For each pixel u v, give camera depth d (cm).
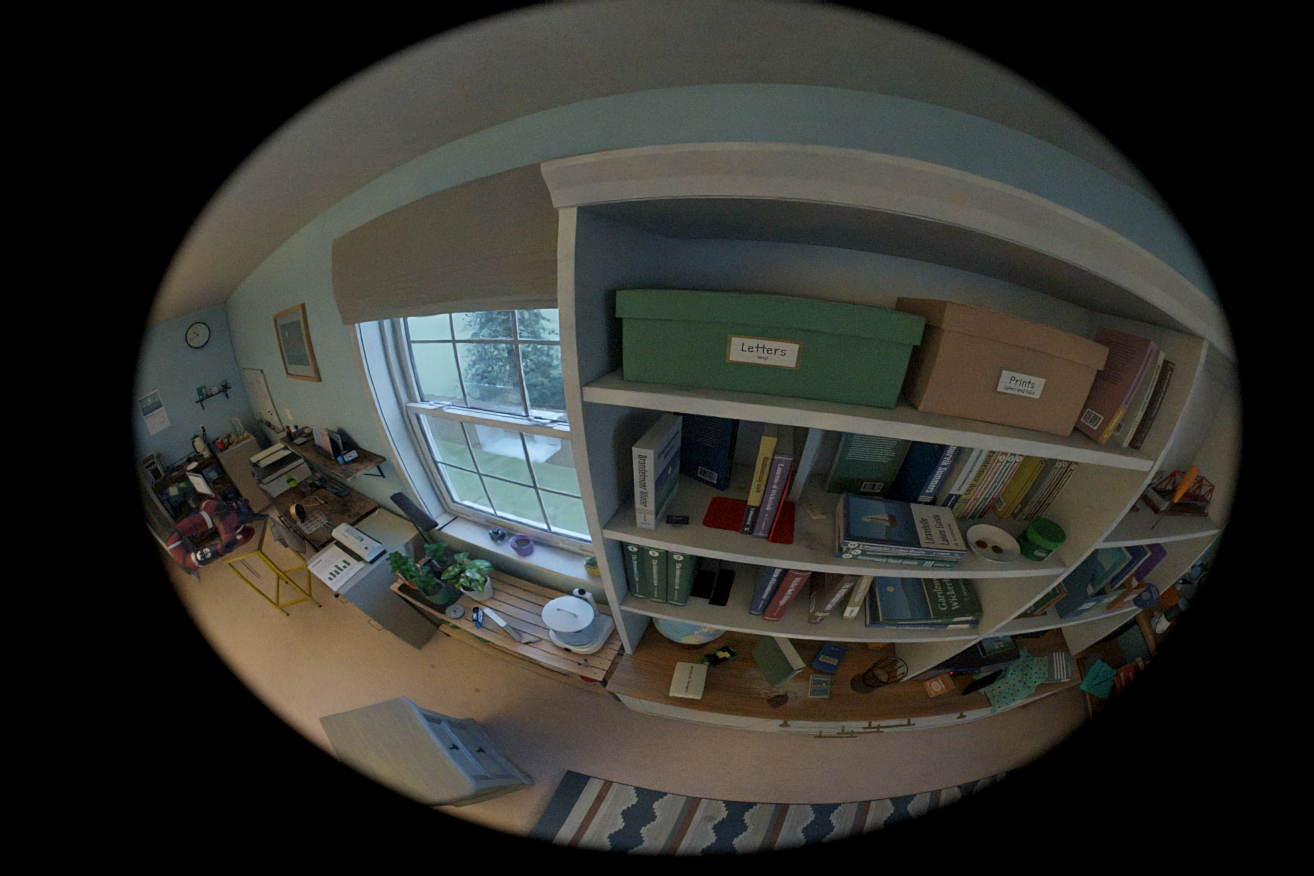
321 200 51.5
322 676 69.7
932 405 33.2
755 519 47.4
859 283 47.7
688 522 51.4
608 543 52.9
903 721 59.2
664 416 52.5
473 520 131.4
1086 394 25.5
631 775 67.4
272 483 120.3
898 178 17.9
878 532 43.1
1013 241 18.7
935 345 31.0
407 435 111.9
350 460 106.8
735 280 52.4
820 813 38.2
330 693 61.7
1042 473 43.9
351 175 44.3
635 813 44.1
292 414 137.5
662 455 46.6
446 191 49.5
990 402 30.7
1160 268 10.2
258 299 98.5
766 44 18.5
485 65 18.5
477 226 53.2
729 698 66.6
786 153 18.5
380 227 56.8
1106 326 32.0
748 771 70.3
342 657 89.3
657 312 34.1
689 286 54.7
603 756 77.0
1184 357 15.4
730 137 40.3
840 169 18.8
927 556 40.7
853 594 53.0
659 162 21.3
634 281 43.7
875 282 46.9
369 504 138.9
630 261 40.9
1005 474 44.7
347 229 64.1
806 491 60.7
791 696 66.0
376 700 72.6
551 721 93.0
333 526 116.4
